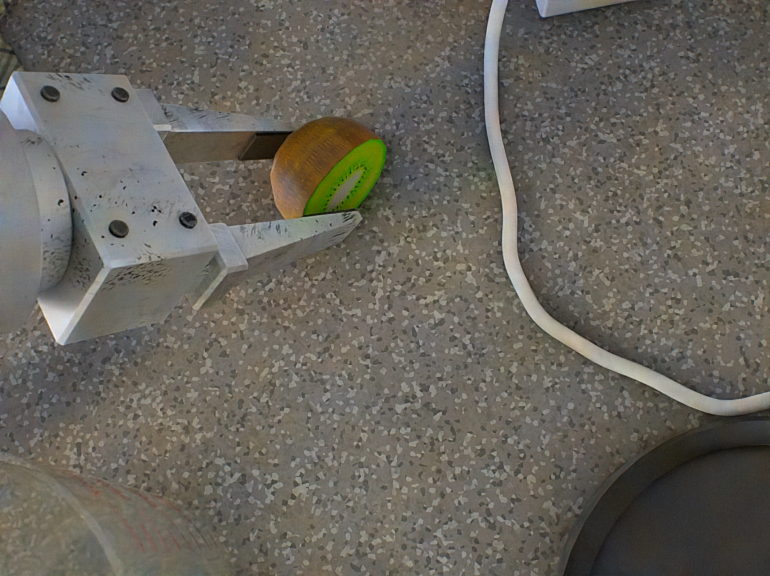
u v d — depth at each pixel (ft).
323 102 1.267
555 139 1.231
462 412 1.117
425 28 1.299
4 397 1.151
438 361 1.139
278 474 1.103
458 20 1.301
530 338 1.143
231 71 1.291
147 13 1.331
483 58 1.278
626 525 1.016
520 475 1.089
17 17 1.342
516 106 1.251
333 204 1.124
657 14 1.288
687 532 1.009
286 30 1.309
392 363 1.141
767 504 1.014
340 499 1.090
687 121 1.231
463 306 1.161
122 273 0.773
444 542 1.068
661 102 1.242
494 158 1.207
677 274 1.161
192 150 1.035
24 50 1.322
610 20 1.289
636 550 1.005
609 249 1.176
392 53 1.288
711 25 1.278
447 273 1.177
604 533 1.010
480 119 1.247
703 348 1.128
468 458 1.099
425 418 1.117
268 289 1.181
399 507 1.084
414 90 1.267
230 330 1.166
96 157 0.810
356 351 1.149
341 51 1.293
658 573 0.996
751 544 1.001
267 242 0.965
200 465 1.111
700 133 1.224
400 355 1.144
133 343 1.166
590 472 1.086
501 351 1.140
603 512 1.004
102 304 0.809
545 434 1.103
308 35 1.305
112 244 0.760
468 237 1.191
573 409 1.112
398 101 1.262
